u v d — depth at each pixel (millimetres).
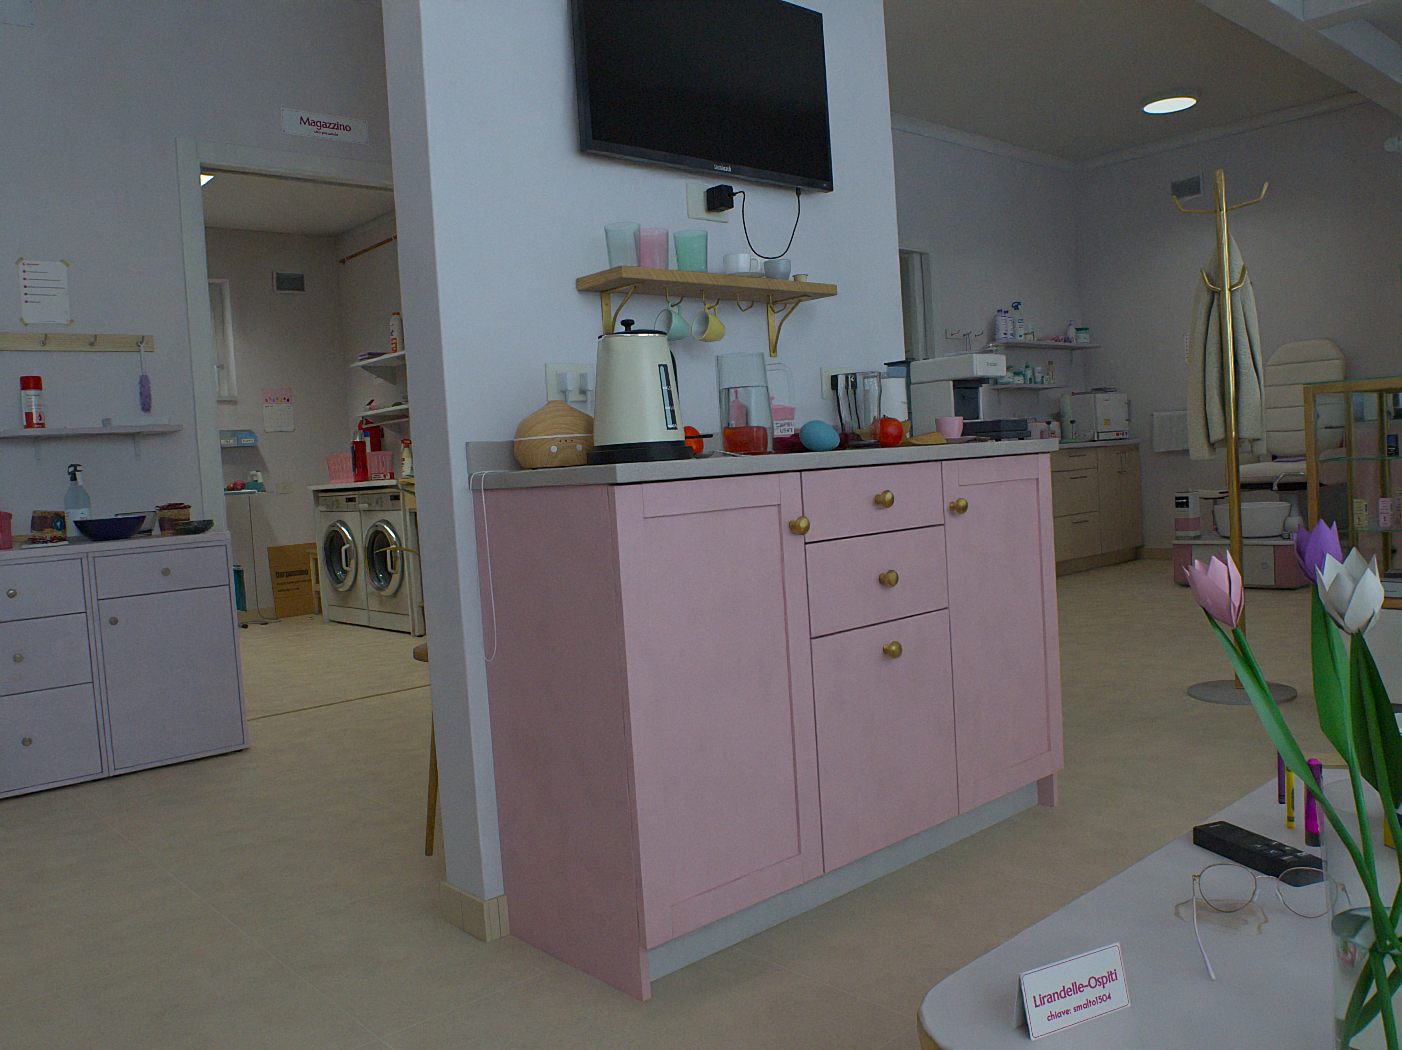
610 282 2175
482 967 1976
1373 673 636
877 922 2065
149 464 3916
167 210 3955
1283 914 1012
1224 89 6475
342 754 3637
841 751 2109
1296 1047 788
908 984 1811
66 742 3379
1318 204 6882
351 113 4425
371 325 7736
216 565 3691
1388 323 6645
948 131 7017
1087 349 8156
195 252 4011
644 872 1790
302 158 4279
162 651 3573
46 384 3693
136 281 3886
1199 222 7457
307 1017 1816
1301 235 6976
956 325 7134
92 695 3431
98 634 3443
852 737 2130
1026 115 6820
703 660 1888
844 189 2786
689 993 1831
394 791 3160
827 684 2083
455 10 2057
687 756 1863
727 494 1916
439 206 2036
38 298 3675
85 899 2411
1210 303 3674
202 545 3659
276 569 7722
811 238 2704
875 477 2179
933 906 2120
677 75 2341
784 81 2558
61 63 3715
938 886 2217
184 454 3997
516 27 2146
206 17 4041
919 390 2660
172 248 3968
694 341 2450
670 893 1836
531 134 2169
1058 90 6359
